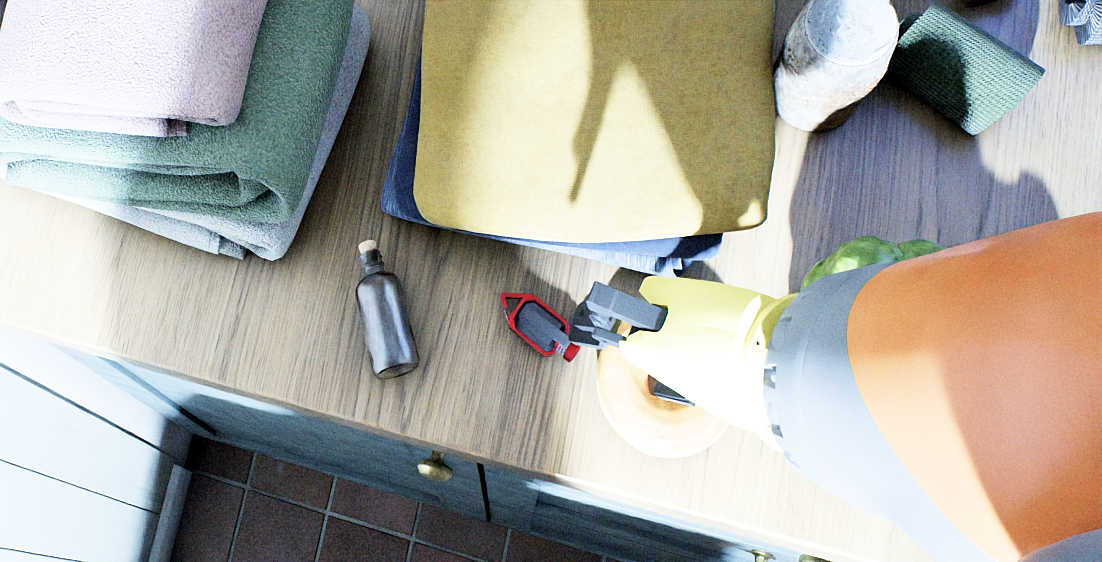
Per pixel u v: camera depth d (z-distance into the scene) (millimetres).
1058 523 306
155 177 799
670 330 527
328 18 781
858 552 666
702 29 737
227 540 1712
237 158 741
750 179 688
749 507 693
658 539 1114
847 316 406
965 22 708
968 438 328
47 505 1282
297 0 779
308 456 1507
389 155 844
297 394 807
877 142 738
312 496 1693
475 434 759
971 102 700
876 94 747
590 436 736
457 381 775
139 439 1552
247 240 807
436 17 798
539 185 737
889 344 370
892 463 369
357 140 857
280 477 1718
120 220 899
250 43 750
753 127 701
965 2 748
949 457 337
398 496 1653
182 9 736
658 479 714
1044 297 312
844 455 401
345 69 843
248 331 835
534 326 754
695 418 685
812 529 678
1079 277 308
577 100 752
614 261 738
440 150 763
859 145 741
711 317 501
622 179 723
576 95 754
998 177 707
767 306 487
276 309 833
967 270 353
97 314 878
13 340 1144
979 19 742
